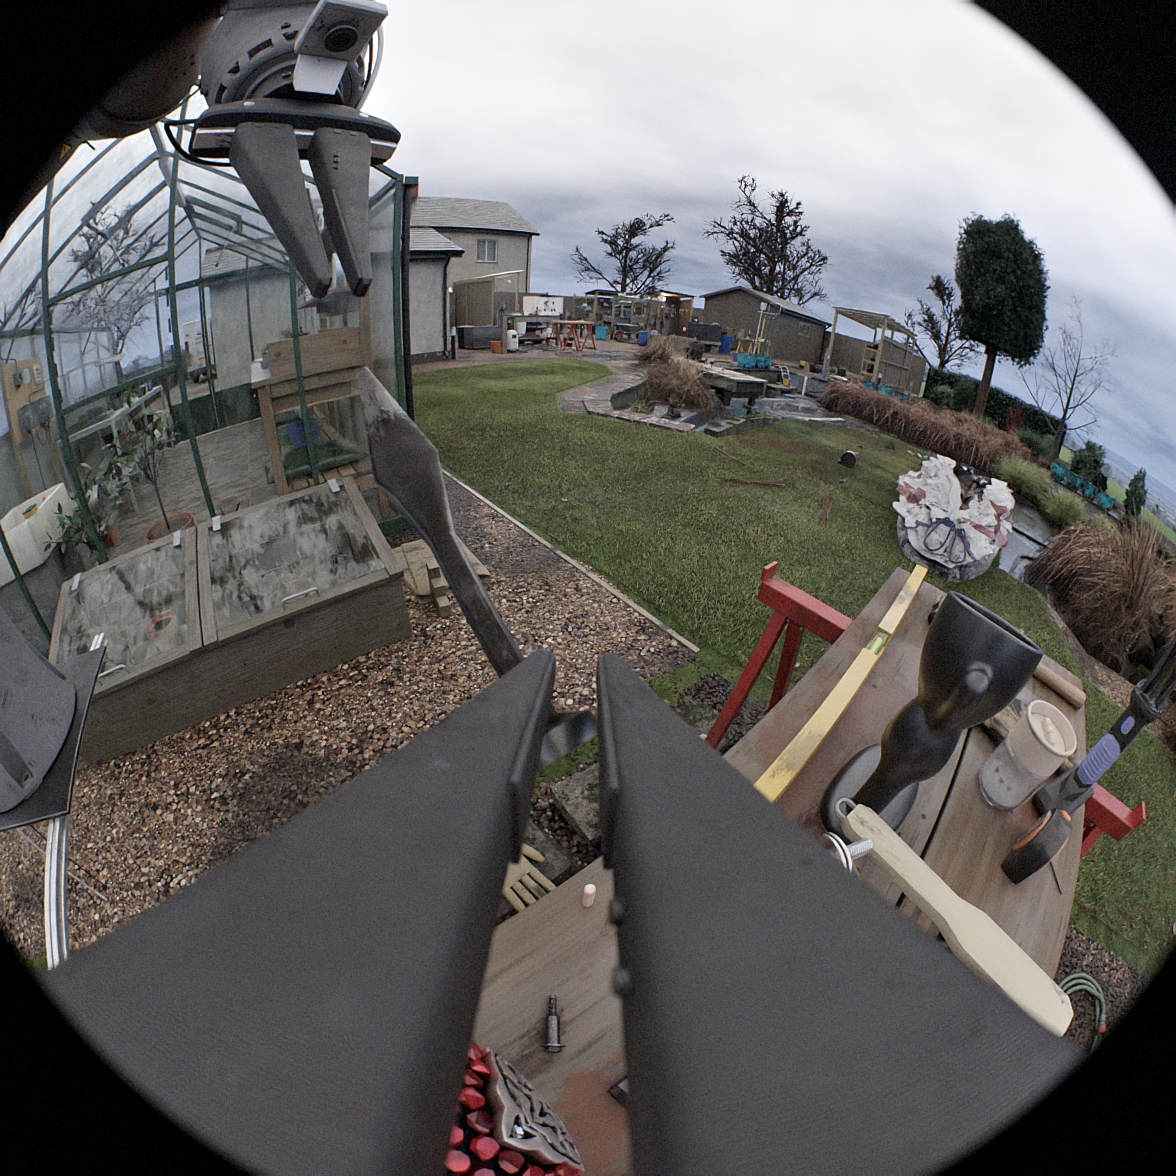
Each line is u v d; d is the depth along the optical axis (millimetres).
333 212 116
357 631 1403
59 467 1588
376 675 1389
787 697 465
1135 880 496
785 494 2991
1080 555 2463
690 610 1801
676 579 1961
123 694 848
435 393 5233
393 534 2180
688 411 6066
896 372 12712
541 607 1765
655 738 59
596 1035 193
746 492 2943
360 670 1399
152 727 950
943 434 7907
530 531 2264
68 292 600
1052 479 6485
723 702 1402
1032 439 8195
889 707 449
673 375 6911
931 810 329
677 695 1422
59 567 1283
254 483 2733
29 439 2237
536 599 1806
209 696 1085
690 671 1517
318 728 1175
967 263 7849
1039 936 180
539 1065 171
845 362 17803
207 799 879
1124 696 1276
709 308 17117
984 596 2053
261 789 960
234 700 1158
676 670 1518
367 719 1235
